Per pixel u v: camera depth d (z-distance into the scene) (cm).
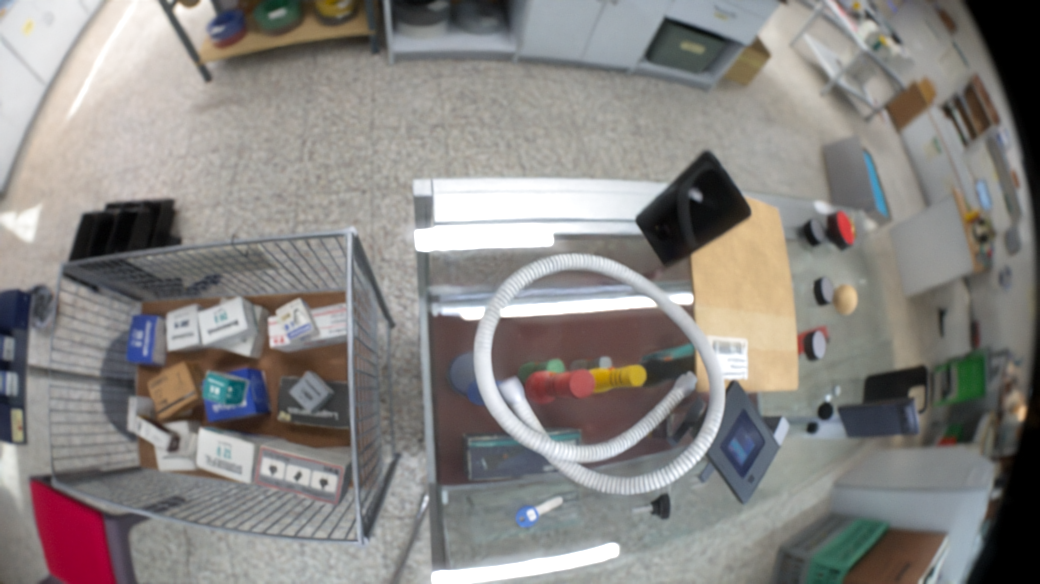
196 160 155.1
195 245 57.4
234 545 114.5
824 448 113.8
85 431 123.9
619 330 87.5
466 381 79.6
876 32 88.4
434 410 83.8
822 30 221.1
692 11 112.7
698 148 155.0
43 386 128.3
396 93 161.1
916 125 143.1
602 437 81.2
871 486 78.2
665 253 38.8
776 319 37.9
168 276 71.3
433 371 86.0
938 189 130.3
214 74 169.8
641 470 119.8
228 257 63.6
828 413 32.2
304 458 57.3
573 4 124.4
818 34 214.6
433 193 43.7
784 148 158.5
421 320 88.9
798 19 216.5
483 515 118.2
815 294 38.6
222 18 149.9
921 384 20.8
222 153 155.3
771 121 163.8
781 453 116.2
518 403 35.1
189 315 79.1
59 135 168.2
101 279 70.4
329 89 162.8
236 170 152.6
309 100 161.3
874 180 127.8
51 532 71.4
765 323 37.8
